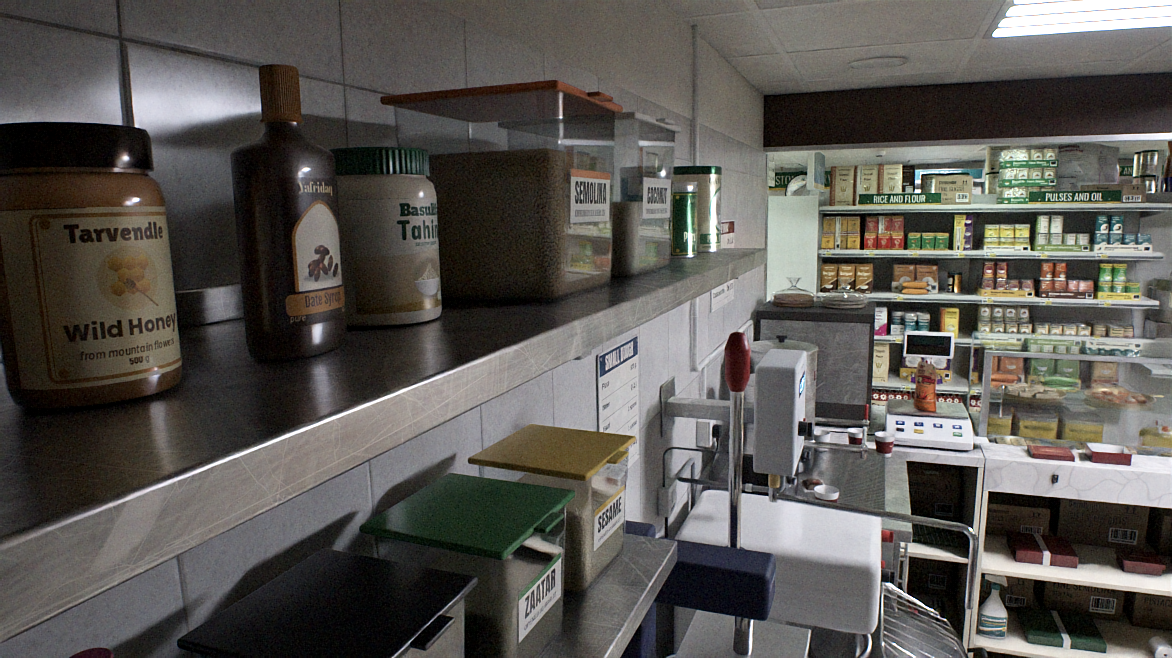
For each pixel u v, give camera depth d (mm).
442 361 429
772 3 1855
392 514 710
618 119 863
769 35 2201
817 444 2369
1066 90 2940
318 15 715
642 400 1779
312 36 709
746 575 1126
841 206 4848
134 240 336
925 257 5118
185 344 504
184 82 579
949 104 3111
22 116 466
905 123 3188
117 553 228
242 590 656
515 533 663
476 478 803
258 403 340
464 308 664
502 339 499
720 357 2648
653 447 1886
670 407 1950
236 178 417
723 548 1210
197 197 596
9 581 197
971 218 4587
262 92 430
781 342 2647
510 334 519
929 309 5161
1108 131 2907
